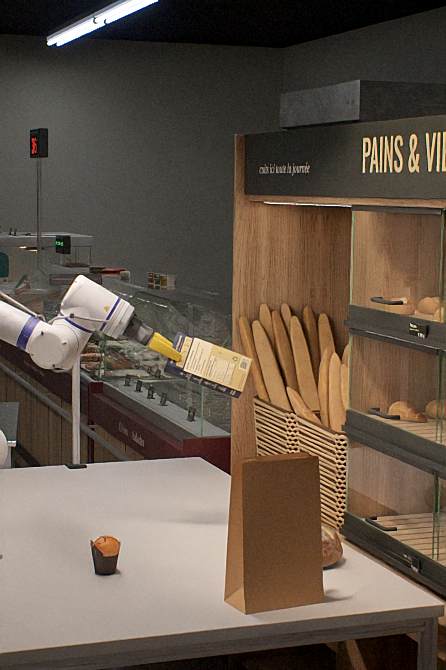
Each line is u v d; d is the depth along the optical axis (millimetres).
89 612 2857
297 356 4427
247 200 4424
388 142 3396
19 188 10682
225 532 3537
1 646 2639
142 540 3447
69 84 10727
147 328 3414
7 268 8799
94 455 5909
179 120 11070
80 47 10724
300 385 4399
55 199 10790
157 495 3954
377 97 7958
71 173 10811
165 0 8519
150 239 11097
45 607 2887
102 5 8641
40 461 7077
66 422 6441
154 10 9003
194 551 3348
